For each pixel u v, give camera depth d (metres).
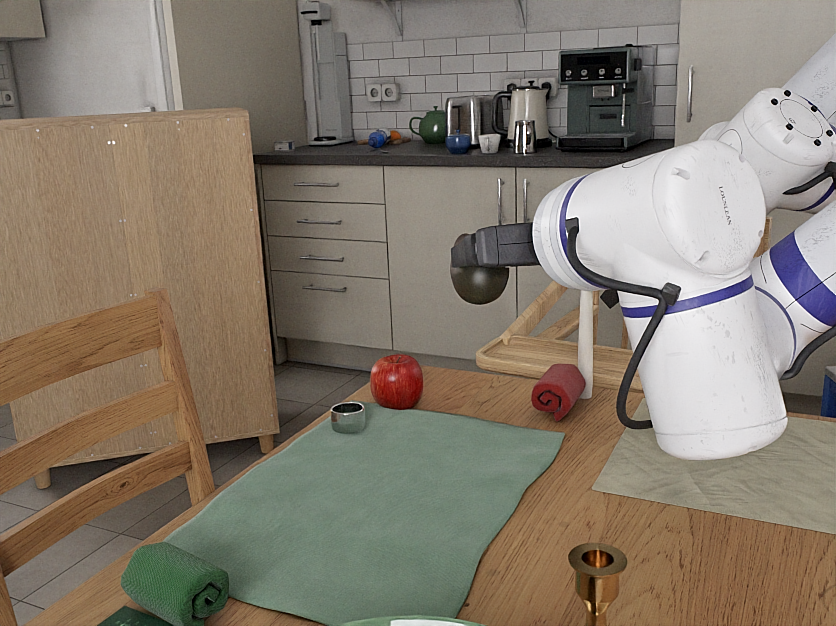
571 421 1.096
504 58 3.388
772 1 2.401
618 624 0.696
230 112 2.417
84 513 1.165
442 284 3.138
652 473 0.947
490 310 3.078
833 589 0.729
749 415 0.606
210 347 2.584
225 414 2.655
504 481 0.932
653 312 0.613
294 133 3.817
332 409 1.092
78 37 4.377
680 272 0.596
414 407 1.165
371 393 1.222
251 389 2.656
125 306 1.214
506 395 1.192
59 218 2.368
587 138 2.843
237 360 2.619
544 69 3.328
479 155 2.906
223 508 0.901
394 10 3.551
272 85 3.636
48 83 4.563
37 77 4.587
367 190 3.172
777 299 0.682
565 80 2.841
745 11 2.439
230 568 0.795
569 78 2.833
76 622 0.731
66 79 4.496
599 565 0.613
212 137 2.422
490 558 0.798
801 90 1.021
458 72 3.492
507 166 2.865
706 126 2.572
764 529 0.826
